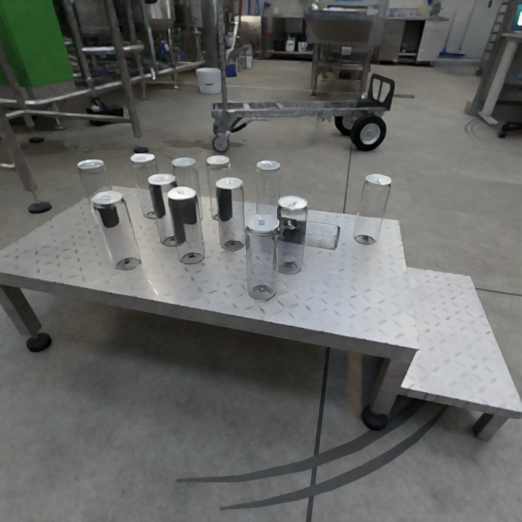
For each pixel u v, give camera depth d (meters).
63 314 1.062
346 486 0.685
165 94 4.147
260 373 0.899
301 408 0.820
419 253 1.383
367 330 0.635
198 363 0.921
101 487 0.675
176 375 0.889
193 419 0.792
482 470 0.714
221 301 0.693
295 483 0.687
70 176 1.974
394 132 2.911
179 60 4.895
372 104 2.582
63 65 2.740
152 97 3.975
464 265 1.321
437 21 6.871
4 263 0.784
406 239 1.471
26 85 2.477
